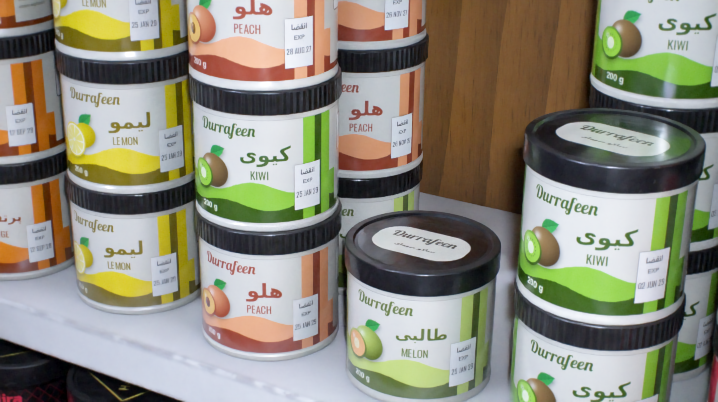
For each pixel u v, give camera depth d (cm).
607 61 57.1
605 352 52.1
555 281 51.8
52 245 71.5
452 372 58.4
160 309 67.7
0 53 65.9
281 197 59.6
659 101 55.8
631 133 52.7
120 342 65.0
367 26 63.9
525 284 53.6
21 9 65.7
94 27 61.2
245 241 60.2
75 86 63.1
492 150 83.4
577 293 51.3
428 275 56.0
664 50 54.9
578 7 76.8
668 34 54.5
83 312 67.6
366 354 59.1
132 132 63.2
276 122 58.0
